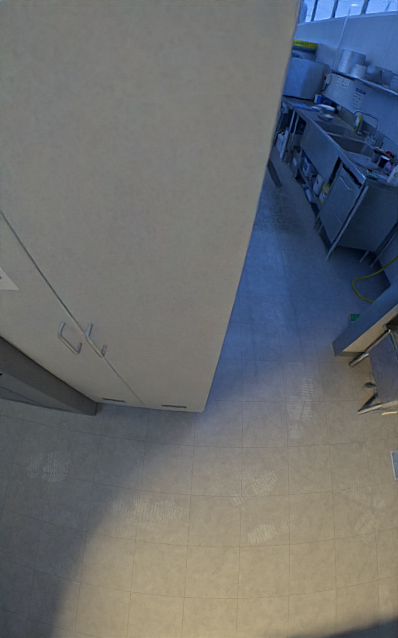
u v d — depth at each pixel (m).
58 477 1.217
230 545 1.065
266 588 0.932
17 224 0.278
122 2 0.102
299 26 3.425
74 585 0.905
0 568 0.893
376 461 1.278
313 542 1.053
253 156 0.202
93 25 0.113
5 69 0.129
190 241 0.305
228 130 0.183
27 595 0.838
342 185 1.813
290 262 2.178
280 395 1.535
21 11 0.098
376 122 1.949
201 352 0.611
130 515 1.139
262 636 0.789
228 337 1.754
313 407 1.489
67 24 0.110
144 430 1.405
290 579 0.952
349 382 1.576
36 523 1.061
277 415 1.466
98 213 0.269
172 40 0.124
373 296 2.008
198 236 0.297
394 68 1.530
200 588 0.939
